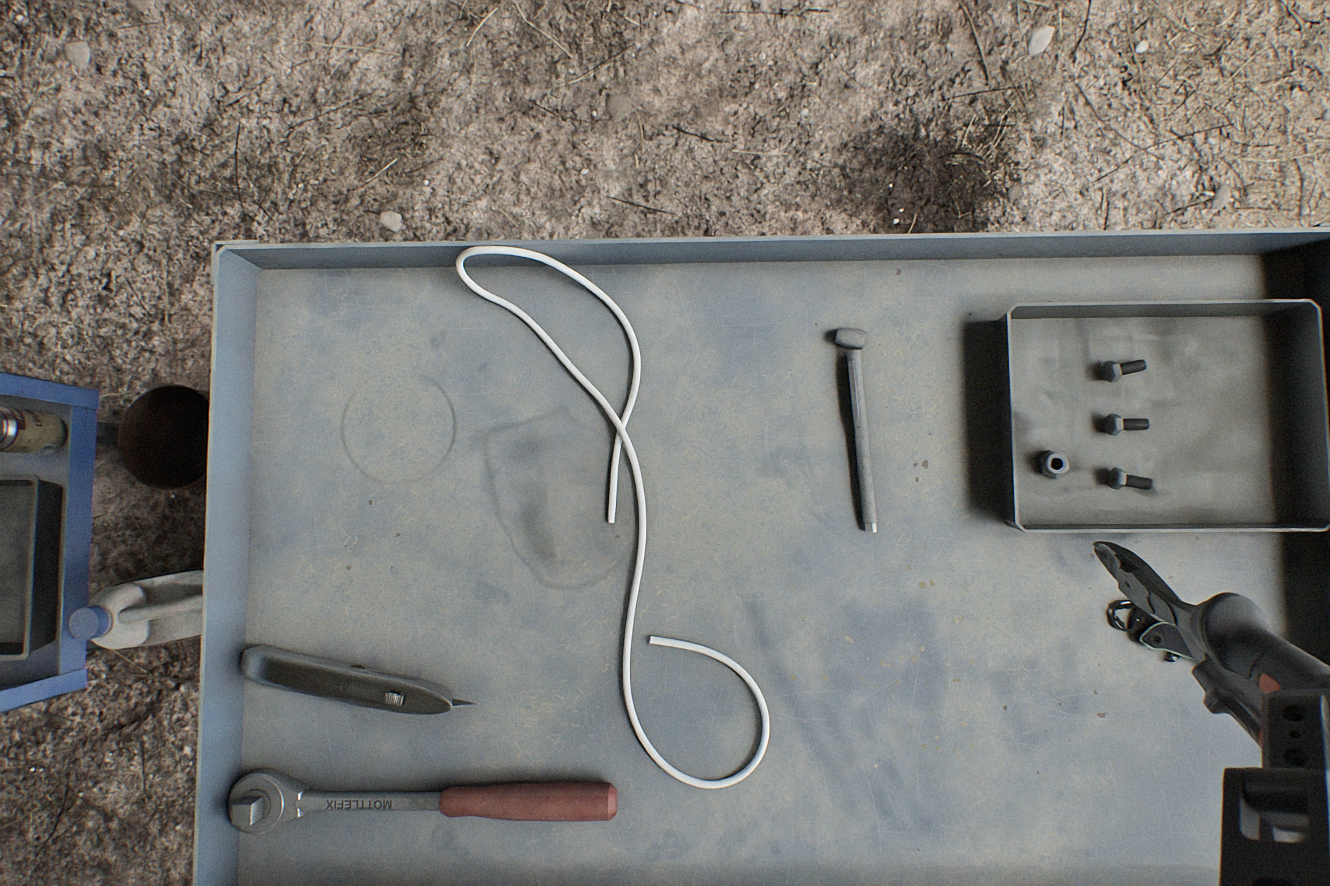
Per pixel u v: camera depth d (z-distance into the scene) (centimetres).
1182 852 51.9
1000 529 53.8
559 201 138.2
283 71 141.4
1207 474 53.3
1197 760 52.3
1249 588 53.1
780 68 138.9
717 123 138.4
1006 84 137.5
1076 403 53.9
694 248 52.5
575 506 54.7
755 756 52.7
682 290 55.7
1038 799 52.4
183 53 142.2
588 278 55.9
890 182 136.8
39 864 132.3
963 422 54.4
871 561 53.9
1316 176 134.8
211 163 140.5
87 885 131.8
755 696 53.0
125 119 141.6
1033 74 137.5
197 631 113.1
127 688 134.0
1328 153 135.0
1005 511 53.0
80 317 139.1
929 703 53.1
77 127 141.7
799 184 137.2
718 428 54.9
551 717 53.7
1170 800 52.2
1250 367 53.8
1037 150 136.5
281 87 141.2
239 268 54.3
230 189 140.0
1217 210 134.8
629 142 138.6
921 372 54.8
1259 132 135.6
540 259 53.2
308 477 55.4
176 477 128.2
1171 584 53.2
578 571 54.4
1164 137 136.0
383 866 53.3
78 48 142.2
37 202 140.9
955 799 52.6
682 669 53.7
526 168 138.8
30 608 115.6
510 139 139.3
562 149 138.9
